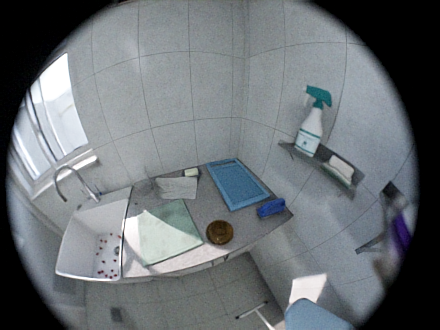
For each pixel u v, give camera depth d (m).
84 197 0.506
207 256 0.335
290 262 0.472
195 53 0.304
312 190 0.328
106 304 0.392
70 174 0.335
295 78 0.223
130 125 0.433
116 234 0.631
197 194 0.562
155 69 0.303
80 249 0.343
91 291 0.416
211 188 0.593
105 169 0.499
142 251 0.325
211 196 0.550
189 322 0.488
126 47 0.158
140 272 0.265
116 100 0.317
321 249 0.283
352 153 0.152
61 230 0.466
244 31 0.229
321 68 0.118
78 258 0.289
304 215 0.380
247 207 0.493
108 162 0.486
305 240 0.376
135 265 0.281
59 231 0.427
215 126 0.628
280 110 0.361
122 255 0.307
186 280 0.828
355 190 0.145
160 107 0.444
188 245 0.361
